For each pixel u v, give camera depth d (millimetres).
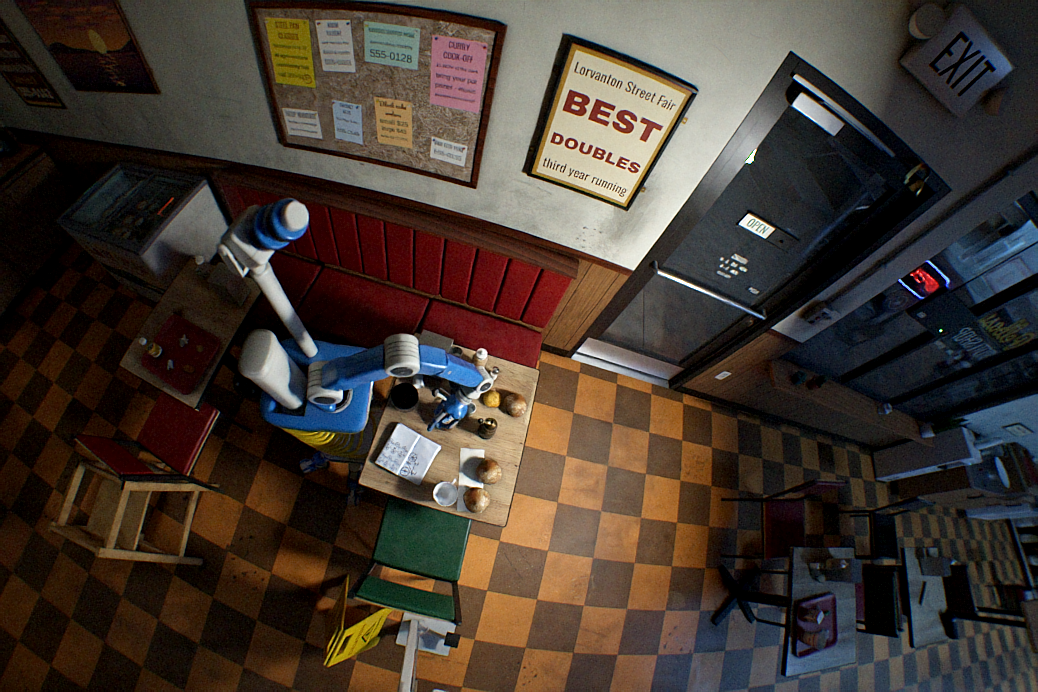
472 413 1364
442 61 961
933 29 392
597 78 914
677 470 2232
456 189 1458
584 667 1513
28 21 721
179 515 1452
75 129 1345
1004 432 1699
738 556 1802
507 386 1507
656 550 1934
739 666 1558
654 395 2490
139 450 1537
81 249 2024
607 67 874
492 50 905
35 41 810
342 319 1810
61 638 876
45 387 1461
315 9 819
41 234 1671
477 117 1128
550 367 2438
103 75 1002
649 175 1155
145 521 1362
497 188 1408
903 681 1469
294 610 1399
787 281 1449
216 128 1314
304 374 1101
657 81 865
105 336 1779
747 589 1811
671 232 1367
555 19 794
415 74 1015
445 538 1399
